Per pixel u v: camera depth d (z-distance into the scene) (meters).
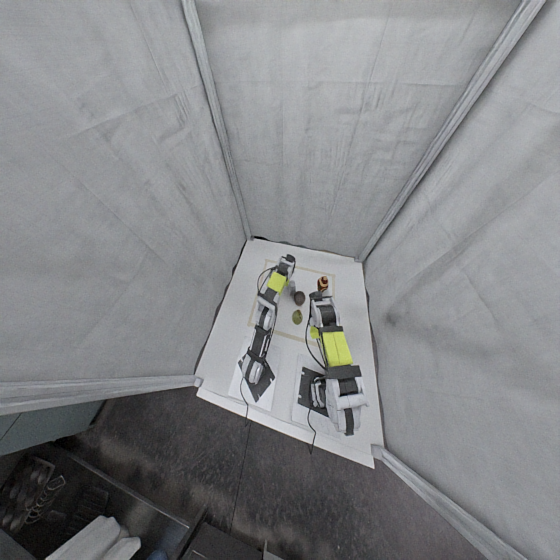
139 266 0.385
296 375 0.649
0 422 0.755
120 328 0.358
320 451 1.102
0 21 0.169
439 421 0.367
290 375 0.657
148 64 0.329
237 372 0.660
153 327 0.444
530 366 0.242
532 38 0.284
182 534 0.808
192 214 0.539
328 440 0.547
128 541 0.611
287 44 0.414
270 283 0.555
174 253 0.485
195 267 0.592
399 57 0.378
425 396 0.412
